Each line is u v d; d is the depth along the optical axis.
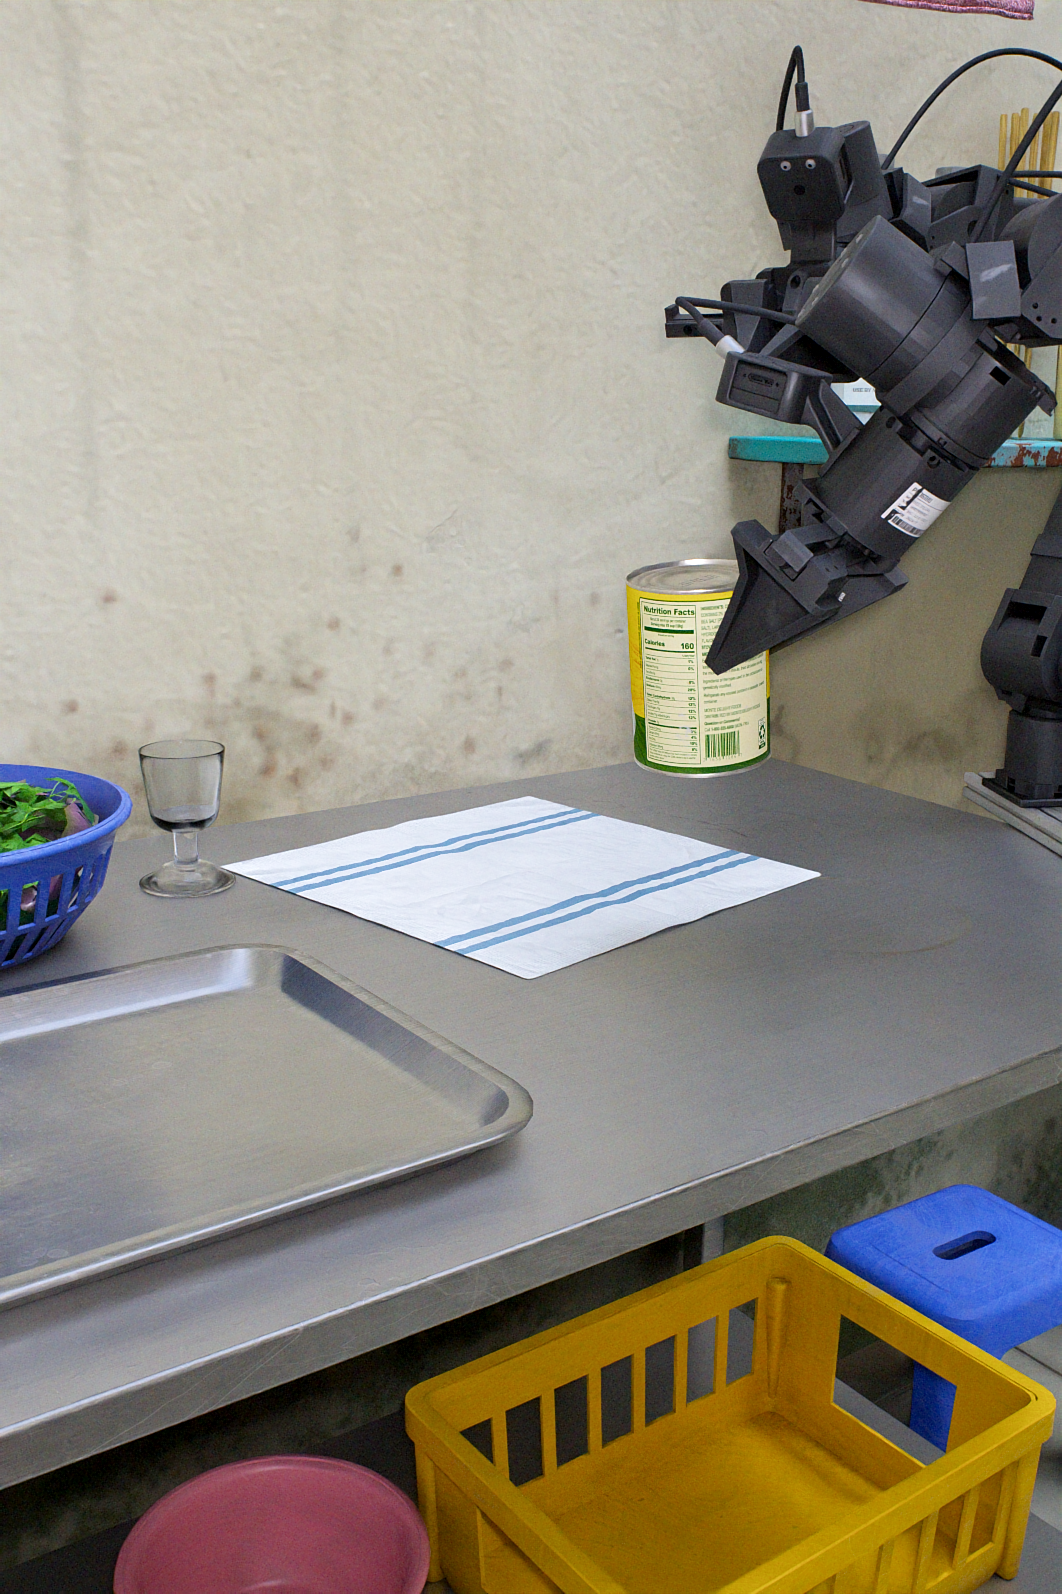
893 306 0.688
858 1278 1.277
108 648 1.073
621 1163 0.639
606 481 1.296
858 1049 0.755
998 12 1.223
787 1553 0.966
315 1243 0.574
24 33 0.954
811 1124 0.676
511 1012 0.795
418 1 1.104
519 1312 1.444
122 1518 1.232
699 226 1.296
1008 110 1.485
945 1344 1.191
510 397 1.223
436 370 1.178
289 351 1.105
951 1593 1.116
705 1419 1.310
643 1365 1.252
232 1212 0.556
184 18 1.009
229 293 1.069
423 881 1.001
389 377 1.156
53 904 0.845
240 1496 1.138
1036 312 0.682
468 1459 1.050
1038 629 1.103
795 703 1.486
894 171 0.943
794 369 0.752
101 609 1.064
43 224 0.986
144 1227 0.581
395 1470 1.271
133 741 1.099
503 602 1.261
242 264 1.070
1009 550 1.627
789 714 1.484
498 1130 0.623
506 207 1.183
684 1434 1.297
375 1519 1.123
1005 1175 1.879
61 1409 0.477
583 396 1.264
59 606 1.047
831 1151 0.672
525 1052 0.746
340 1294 0.541
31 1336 0.513
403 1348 1.369
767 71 1.303
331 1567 1.137
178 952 0.872
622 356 1.278
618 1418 1.342
